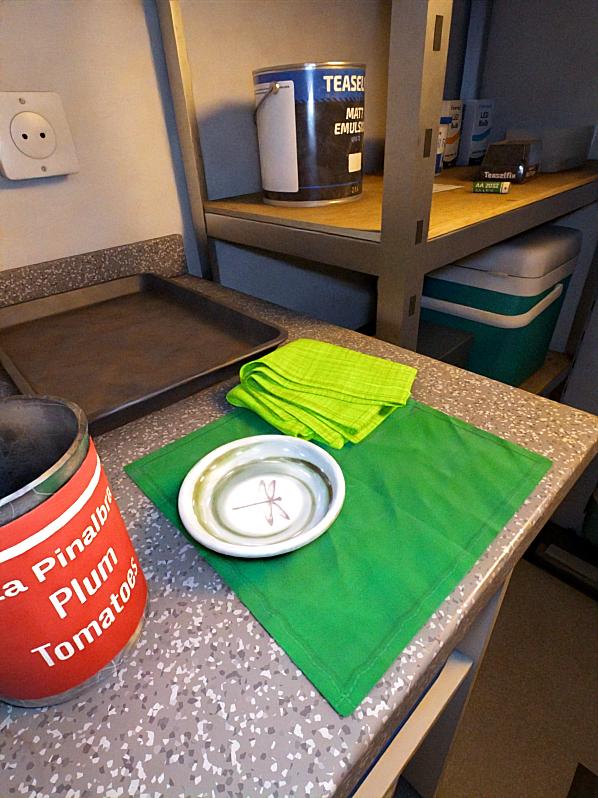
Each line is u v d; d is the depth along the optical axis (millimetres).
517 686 988
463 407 354
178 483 294
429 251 461
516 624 1107
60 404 182
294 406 341
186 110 590
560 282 918
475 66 1017
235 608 217
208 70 634
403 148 391
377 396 345
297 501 263
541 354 1028
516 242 851
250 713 179
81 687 185
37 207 551
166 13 543
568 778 850
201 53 619
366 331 904
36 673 171
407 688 185
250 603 218
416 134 378
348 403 343
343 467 299
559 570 1200
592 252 1007
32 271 557
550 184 667
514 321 819
